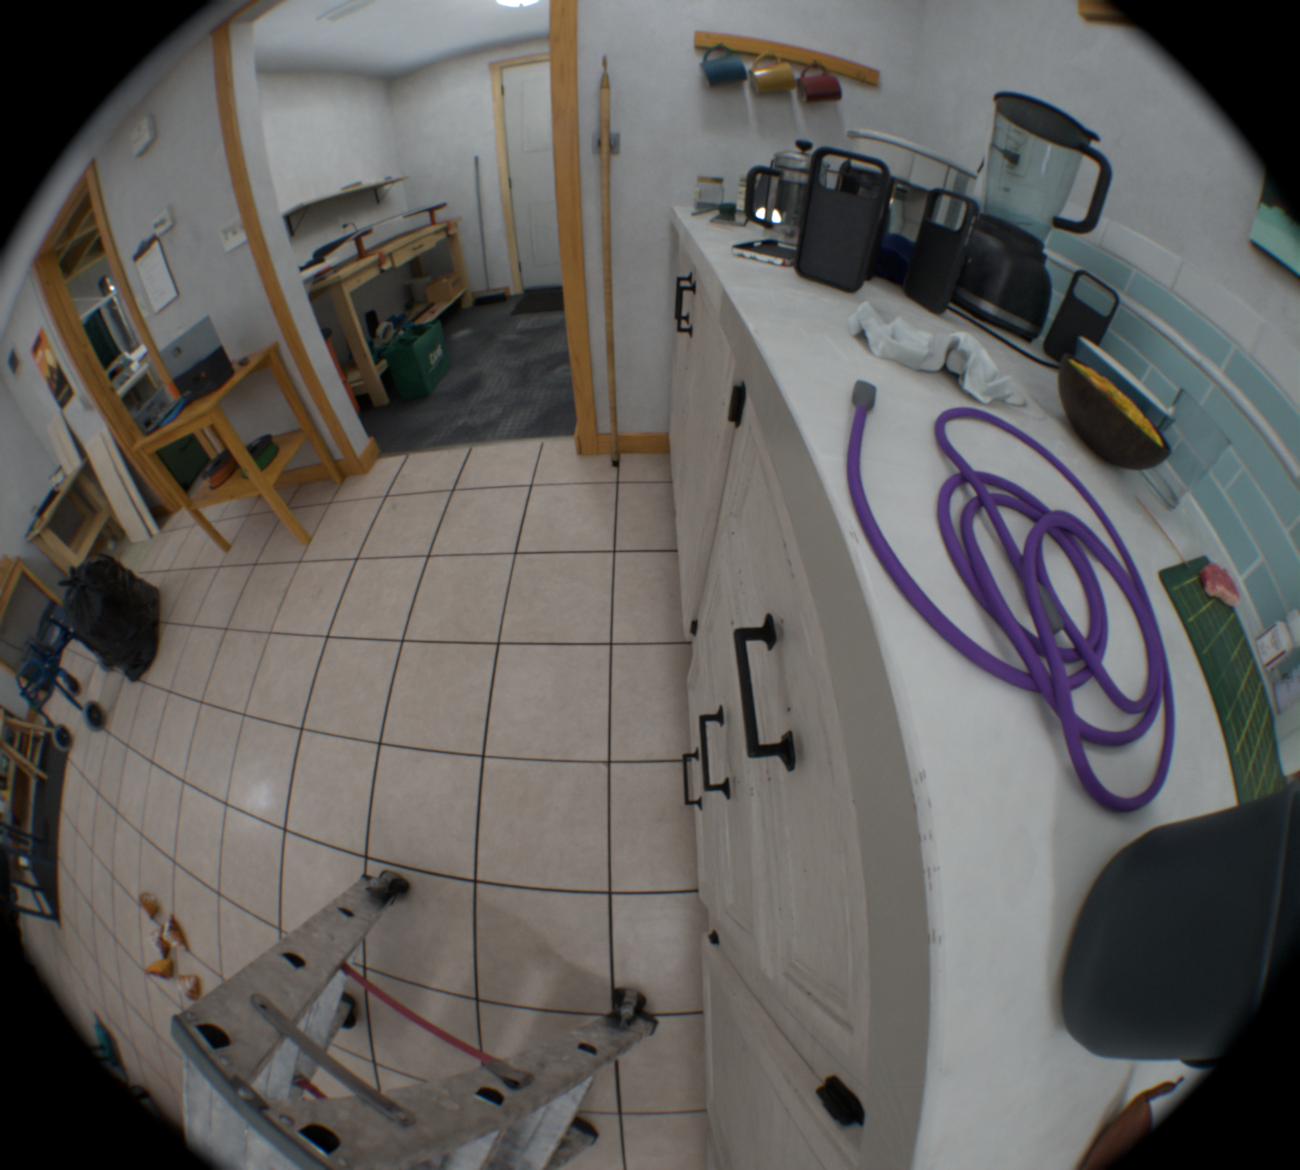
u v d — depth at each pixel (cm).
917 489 15.9
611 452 154.6
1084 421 19.8
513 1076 24.5
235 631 104.5
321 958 29.1
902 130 52.5
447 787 86.6
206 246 49.0
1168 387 22.1
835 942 16.6
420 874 73.2
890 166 40.7
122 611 74.5
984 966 5.7
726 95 52.9
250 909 54.3
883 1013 7.1
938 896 7.3
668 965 65.9
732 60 40.8
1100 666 9.7
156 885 42.3
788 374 20.9
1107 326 26.8
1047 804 8.3
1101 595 12.3
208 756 77.1
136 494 110.7
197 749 77.2
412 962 59.4
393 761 88.5
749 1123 18.5
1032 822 8.0
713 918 60.5
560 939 68.4
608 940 69.0
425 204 199.2
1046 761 9.1
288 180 83.3
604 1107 41.2
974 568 12.5
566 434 162.6
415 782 86.3
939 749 9.7
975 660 10.9
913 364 23.0
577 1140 30.0
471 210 213.3
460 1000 55.8
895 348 22.7
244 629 105.4
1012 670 10.4
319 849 71.3
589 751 94.5
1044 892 6.6
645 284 101.9
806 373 21.1
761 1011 27.1
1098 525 16.0
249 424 116.5
